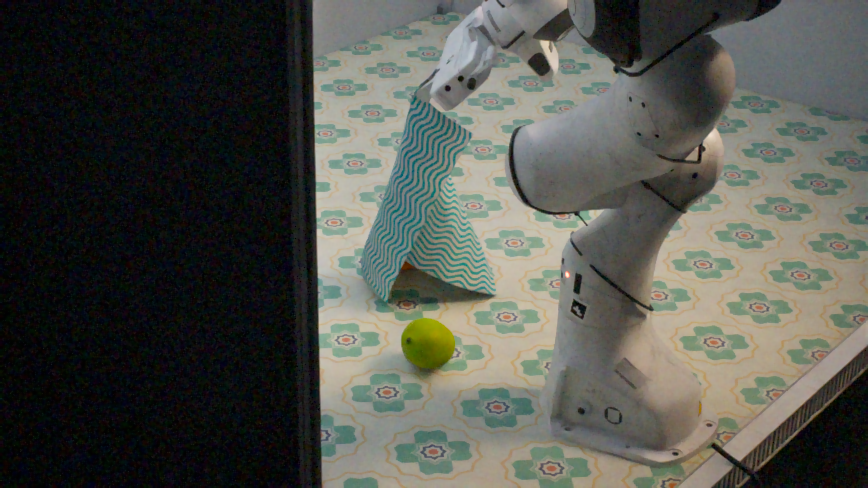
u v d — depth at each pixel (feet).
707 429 5.995
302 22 3.299
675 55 4.763
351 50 10.023
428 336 6.293
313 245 3.545
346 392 6.251
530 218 7.768
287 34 3.258
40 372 4.414
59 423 4.446
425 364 6.332
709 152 5.614
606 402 5.896
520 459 5.842
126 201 3.845
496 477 5.733
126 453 4.264
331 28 9.910
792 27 9.147
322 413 6.107
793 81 9.268
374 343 6.611
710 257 7.408
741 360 6.535
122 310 4.028
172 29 3.495
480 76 6.212
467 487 5.672
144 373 4.065
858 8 8.832
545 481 5.715
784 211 7.896
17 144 4.076
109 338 4.116
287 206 3.450
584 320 5.847
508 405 6.183
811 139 8.781
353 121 8.908
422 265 6.831
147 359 4.033
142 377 4.078
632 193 5.594
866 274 7.275
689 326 6.793
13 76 3.977
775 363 6.517
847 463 8.743
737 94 9.415
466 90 6.227
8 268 4.328
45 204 4.090
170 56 3.533
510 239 7.547
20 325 4.395
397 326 6.748
